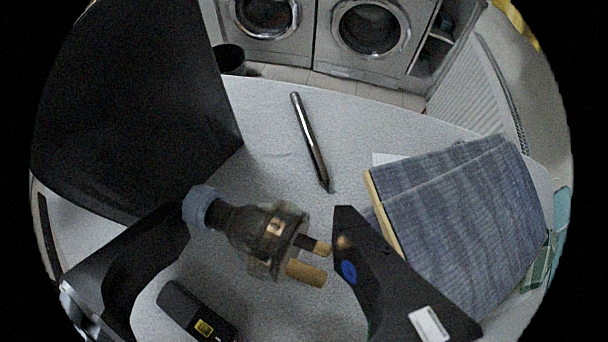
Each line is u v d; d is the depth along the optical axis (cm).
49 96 5.3
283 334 18.5
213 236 22.0
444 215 14.7
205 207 11.2
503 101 54.1
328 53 132.3
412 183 17.2
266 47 139.5
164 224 10.0
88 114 8.9
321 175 23.6
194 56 13.1
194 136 18.4
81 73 7.0
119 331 5.3
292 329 18.7
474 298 12.1
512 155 17.1
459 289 12.5
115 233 21.4
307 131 25.6
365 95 143.4
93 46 6.7
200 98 16.2
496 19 57.4
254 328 18.6
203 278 20.3
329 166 25.3
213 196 11.6
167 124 15.0
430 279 13.0
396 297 6.2
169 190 19.8
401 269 7.3
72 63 5.9
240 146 25.9
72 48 5.3
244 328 18.6
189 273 20.4
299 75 149.0
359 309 19.5
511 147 17.5
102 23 6.2
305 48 134.6
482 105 67.5
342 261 9.6
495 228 14.2
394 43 109.6
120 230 21.6
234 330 17.7
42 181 7.0
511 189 15.6
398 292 6.4
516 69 52.4
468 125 77.9
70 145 8.6
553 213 22.8
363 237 9.0
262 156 25.7
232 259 21.2
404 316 5.5
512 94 57.4
